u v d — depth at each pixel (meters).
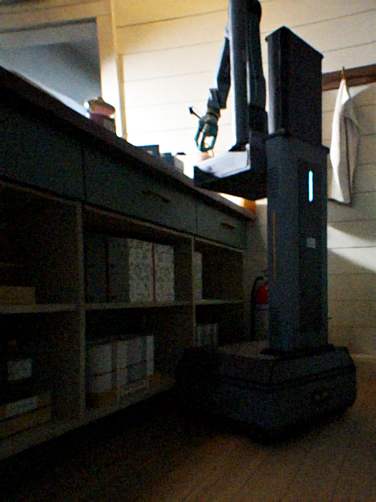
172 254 1.632
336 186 2.093
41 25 2.567
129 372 1.427
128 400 1.331
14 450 0.970
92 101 1.202
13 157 0.949
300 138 1.328
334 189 2.088
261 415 1.206
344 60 2.115
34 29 2.589
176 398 1.514
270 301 1.338
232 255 2.277
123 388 1.360
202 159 2.053
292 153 1.302
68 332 1.147
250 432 1.255
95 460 1.163
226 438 1.288
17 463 1.035
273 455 1.148
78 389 1.141
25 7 2.571
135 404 1.438
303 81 1.364
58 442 1.141
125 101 2.448
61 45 3.770
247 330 2.281
